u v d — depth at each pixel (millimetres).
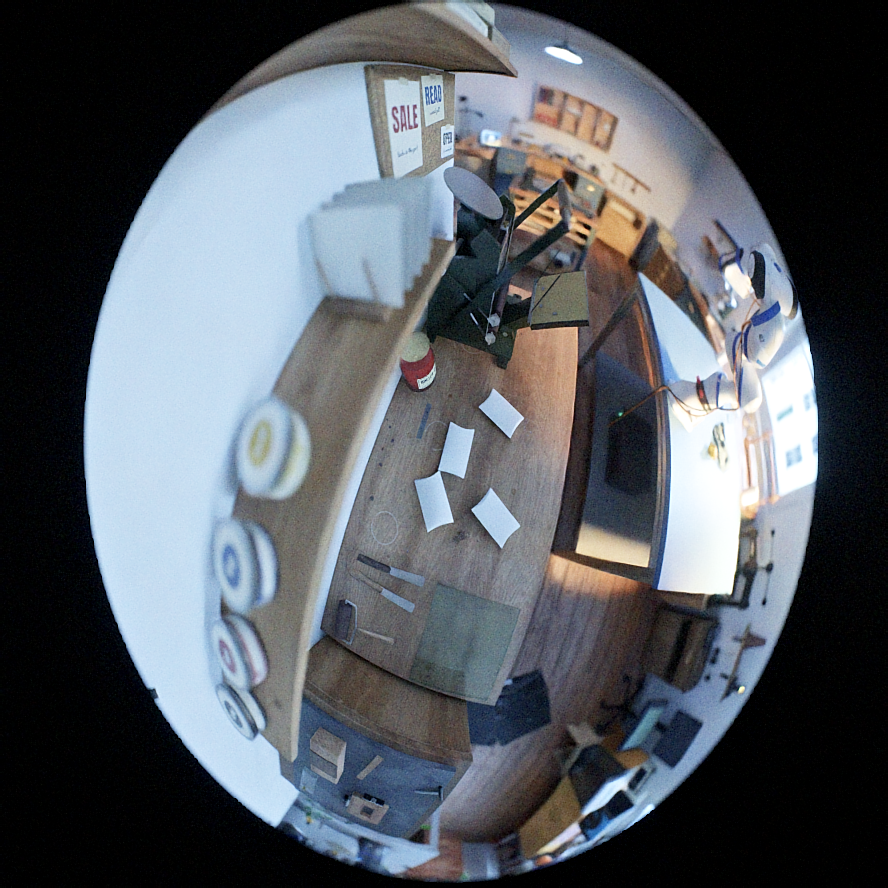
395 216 159
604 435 1225
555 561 1256
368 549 549
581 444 1456
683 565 401
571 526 1311
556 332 735
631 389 1321
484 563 543
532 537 558
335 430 213
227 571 128
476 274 459
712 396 380
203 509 138
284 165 96
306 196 152
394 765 209
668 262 1224
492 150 1695
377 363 233
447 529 566
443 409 651
